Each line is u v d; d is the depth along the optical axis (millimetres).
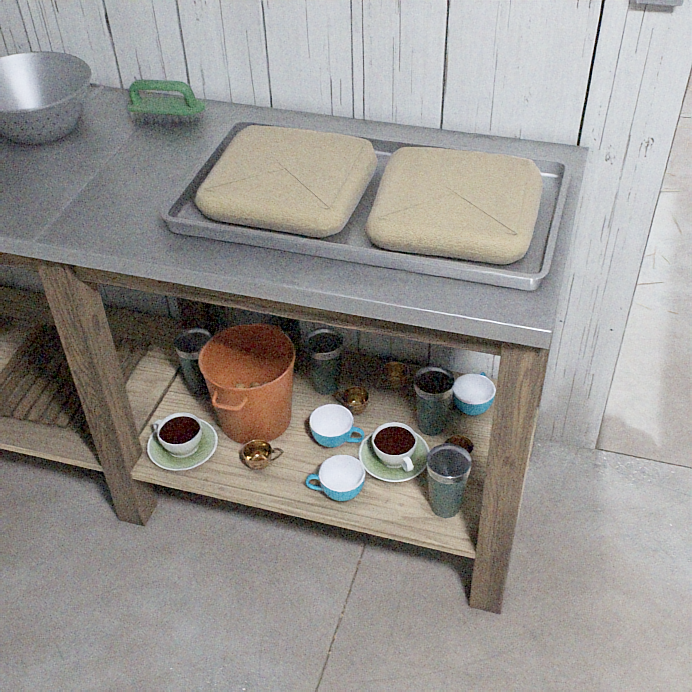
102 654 1946
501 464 1657
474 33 1689
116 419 1935
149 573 2089
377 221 1510
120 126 1879
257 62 1864
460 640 1946
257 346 2130
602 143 1760
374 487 2002
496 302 1438
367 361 2297
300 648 1942
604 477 2258
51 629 1993
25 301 2508
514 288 1458
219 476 2036
